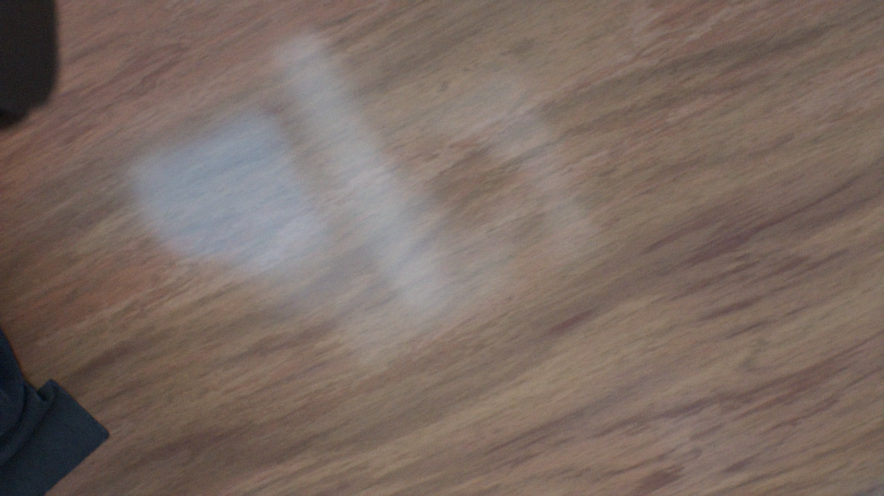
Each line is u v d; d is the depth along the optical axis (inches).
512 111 11.63
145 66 11.36
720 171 11.90
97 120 11.51
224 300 12.13
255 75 11.43
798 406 12.75
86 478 12.71
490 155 11.76
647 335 12.42
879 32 11.51
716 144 11.81
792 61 11.57
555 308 12.29
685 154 11.83
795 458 12.94
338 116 11.58
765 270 12.24
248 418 12.56
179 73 11.39
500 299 12.24
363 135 11.65
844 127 11.80
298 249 11.99
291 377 12.43
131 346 12.25
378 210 11.89
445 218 11.95
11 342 12.19
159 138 11.59
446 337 12.35
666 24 11.42
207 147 11.63
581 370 12.52
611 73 11.55
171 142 11.60
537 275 12.17
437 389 12.53
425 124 11.64
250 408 12.52
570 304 12.28
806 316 12.42
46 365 12.29
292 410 12.54
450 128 11.66
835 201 12.04
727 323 12.41
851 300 12.39
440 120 11.63
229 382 12.42
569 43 11.44
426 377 12.48
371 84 11.50
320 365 12.40
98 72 11.36
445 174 11.80
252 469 12.74
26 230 11.83
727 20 11.43
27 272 11.96
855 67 11.61
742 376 12.61
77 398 12.41
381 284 12.14
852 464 13.00
